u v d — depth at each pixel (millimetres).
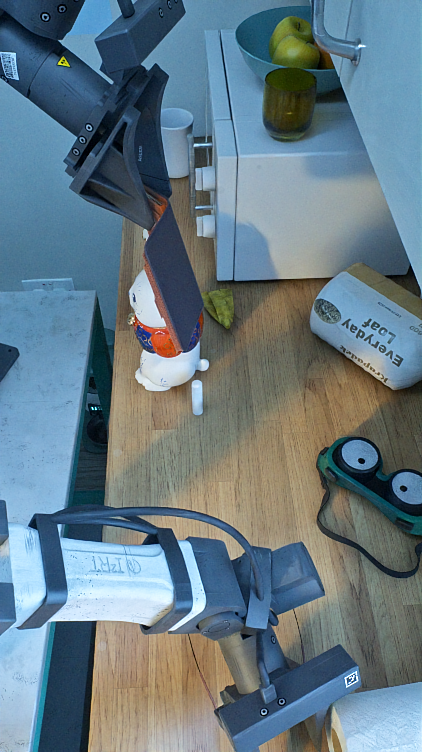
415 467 891
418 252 390
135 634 746
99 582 460
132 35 450
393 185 431
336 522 838
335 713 616
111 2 1229
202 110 1415
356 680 529
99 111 522
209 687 709
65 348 1041
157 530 537
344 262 1100
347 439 843
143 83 539
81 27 1262
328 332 983
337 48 495
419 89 377
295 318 1082
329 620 756
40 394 980
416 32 378
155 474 886
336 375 1000
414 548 814
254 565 528
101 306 1890
